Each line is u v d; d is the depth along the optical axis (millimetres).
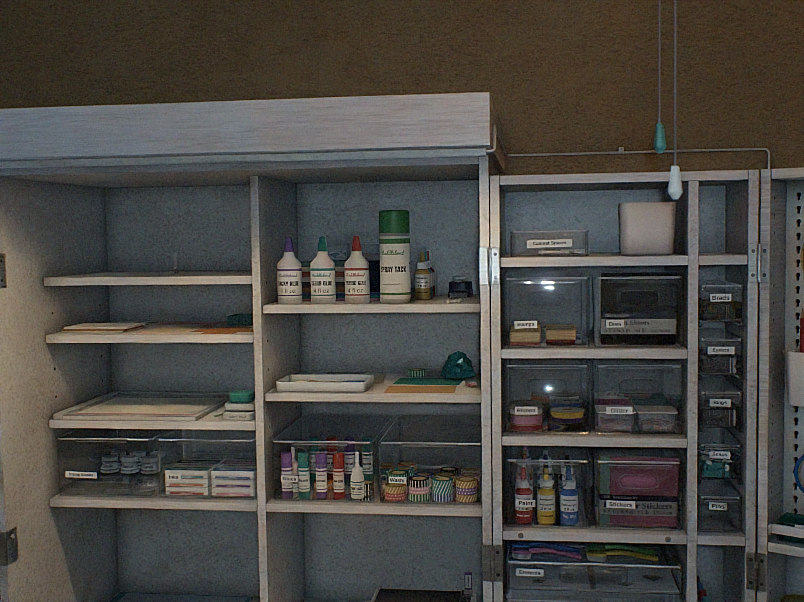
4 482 2083
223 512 2592
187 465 2316
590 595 2286
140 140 1794
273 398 2195
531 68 2435
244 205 2529
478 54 2450
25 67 2610
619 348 1905
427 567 2529
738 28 2364
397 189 2474
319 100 1745
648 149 2411
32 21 2599
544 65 2431
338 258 2506
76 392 2410
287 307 2176
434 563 2525
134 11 2560
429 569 2528
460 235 2461
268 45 2519
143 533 2626
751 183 1839
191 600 2565
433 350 2489
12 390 2117
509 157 2457
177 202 2552
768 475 1862
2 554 2090
